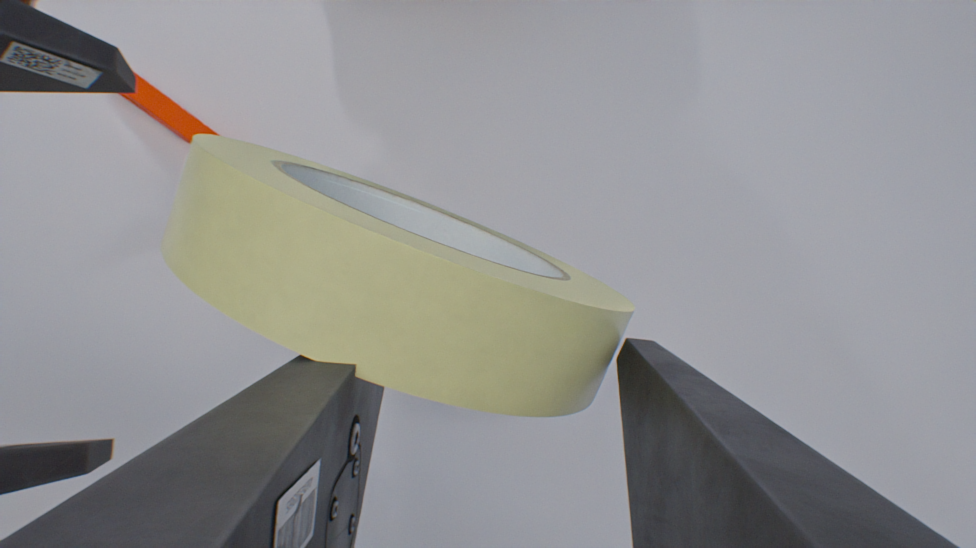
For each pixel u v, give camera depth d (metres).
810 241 0.401
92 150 0.402
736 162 0.411
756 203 0.405
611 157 0.410
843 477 0.073
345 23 0.426
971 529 0.366
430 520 0.360
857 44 0.431
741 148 0.413
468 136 0.410
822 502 0.066
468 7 0.430
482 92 0.417
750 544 0.069
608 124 0.414
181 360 0.376
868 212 0.406
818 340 0.387
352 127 0.410
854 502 0.067
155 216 0.394
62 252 0.388
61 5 0.424
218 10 0.426
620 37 0.428
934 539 0.061
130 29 0.421
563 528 0.361
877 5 0.438
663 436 0.103
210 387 0.373
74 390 0.371
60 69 0.133
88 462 0.119
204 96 0.412
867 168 0.412
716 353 0.384
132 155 0.402
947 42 0.433
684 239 0.399
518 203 0.401
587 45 0.426
